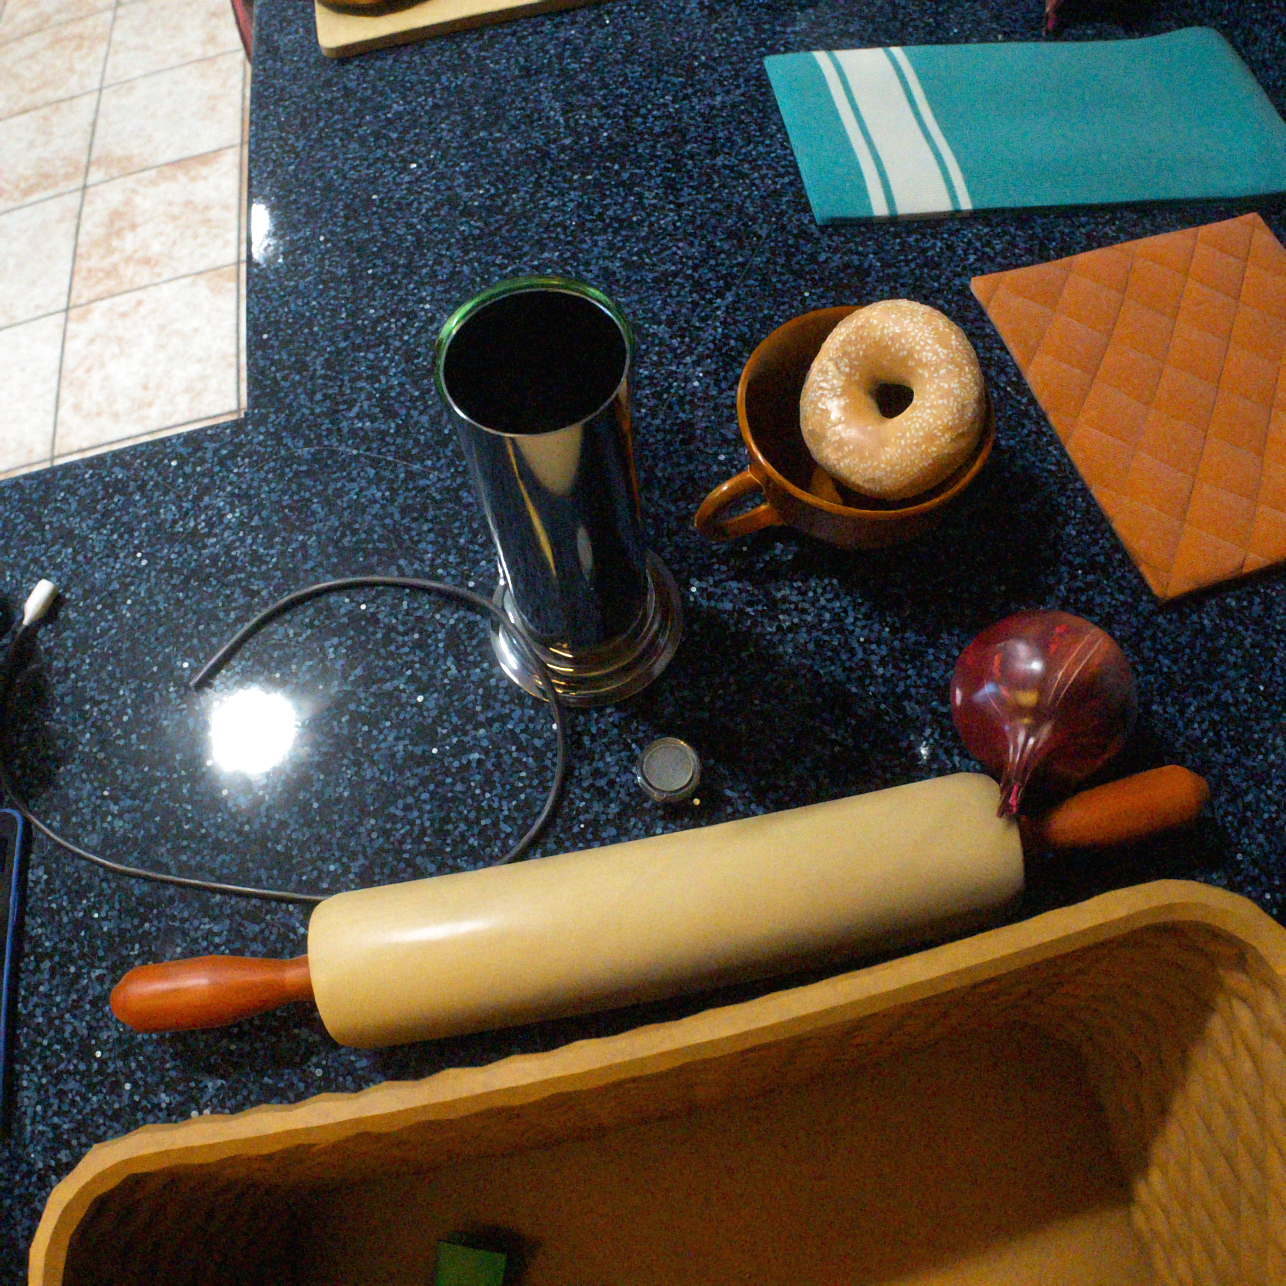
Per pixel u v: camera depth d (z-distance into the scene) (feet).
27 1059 1.374
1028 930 0.911
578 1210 1.275
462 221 1.972
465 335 1.124
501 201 1.989
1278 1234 0.923
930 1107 1.311
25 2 7.437
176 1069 1.371
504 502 1.175
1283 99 1.971
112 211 6.239
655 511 1.697
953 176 1.947
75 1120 1.340
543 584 1.330
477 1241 1.249
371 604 1.649
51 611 1.667
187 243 6.065
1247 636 1.575
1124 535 1.623
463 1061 1.372
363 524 1.708
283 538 1.703
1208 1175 1.064
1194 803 1.337
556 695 1.520
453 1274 1.180
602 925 1.251
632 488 1.241
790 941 1.263
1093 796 1.352
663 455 1.738
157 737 1.572
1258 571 1.601
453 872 1.477
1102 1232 1.229
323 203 2.013
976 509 1.680
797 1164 1.290
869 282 1.875
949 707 1.549
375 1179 1.259
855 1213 1.261
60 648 1.639
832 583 1.636
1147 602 1.605
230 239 6.054
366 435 1.778
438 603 1.646
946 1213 1.254
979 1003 1.093
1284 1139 0.912
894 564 1.646
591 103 2.100
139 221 6.179
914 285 1.871
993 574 1.633
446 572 1.667
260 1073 1.368
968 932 1.417
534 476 1.109
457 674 1.597
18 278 6.055
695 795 1.511
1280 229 1.926
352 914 1.277
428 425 1.780
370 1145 0.981
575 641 1.471
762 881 1.264
